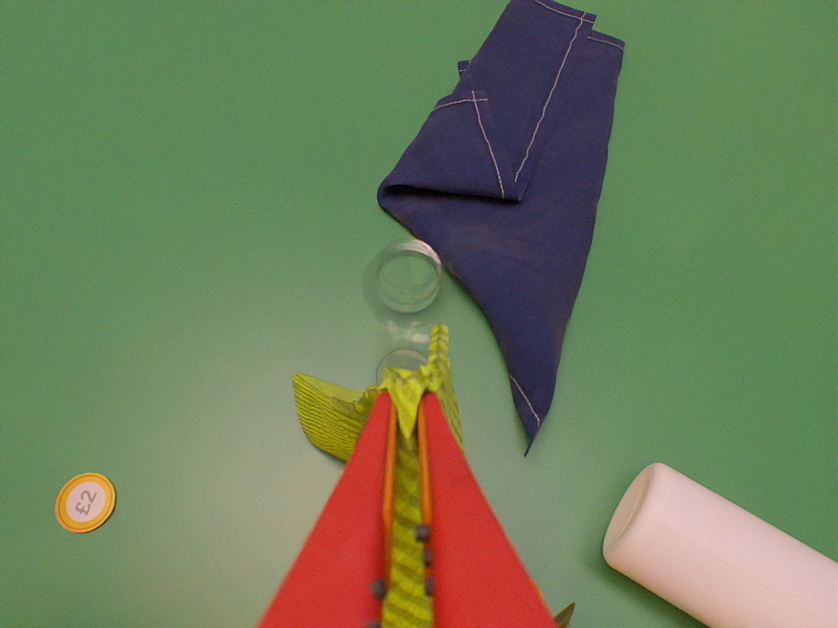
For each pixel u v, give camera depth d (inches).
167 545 12.20
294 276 14.57
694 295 14.56
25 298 14.23
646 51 17.56
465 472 4.34
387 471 4.42
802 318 14.38
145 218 15.12
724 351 14.02
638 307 14.41
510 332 13.10
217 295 14.34
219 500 12.56
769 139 16.41
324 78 16.95
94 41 17.33
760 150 16.26
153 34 17.47
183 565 12.07
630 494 12.16
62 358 13.68
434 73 17.09
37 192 15.35
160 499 12.54
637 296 14.52
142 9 17.84
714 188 15.76
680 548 10.47
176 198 15.36
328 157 15.92
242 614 11.75
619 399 13.54
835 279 14.80
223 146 16.00
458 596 3.00
